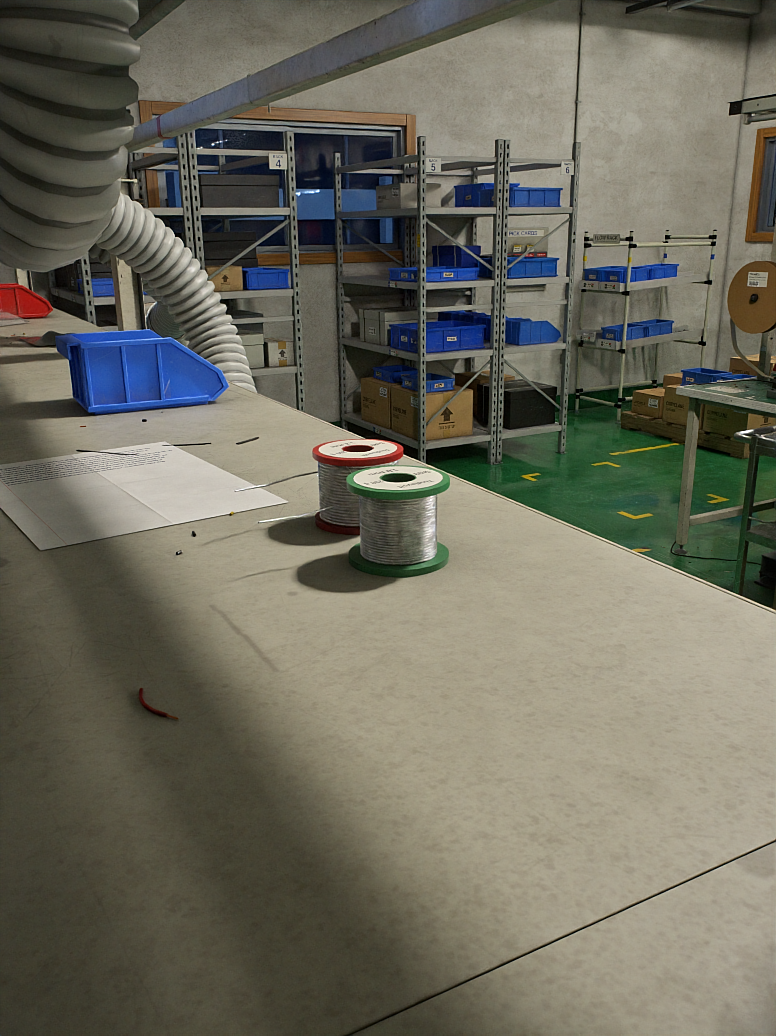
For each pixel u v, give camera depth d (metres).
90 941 0.238
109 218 0.561
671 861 0.265
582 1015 0.214
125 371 0.934
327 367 6.543
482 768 0.312
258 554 0.523
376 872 0.262
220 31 5.581
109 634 0.421
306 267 6.260
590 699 0.357
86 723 0.345
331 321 6.459
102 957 0.233
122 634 0.421
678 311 7.998
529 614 0.436
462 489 0.649
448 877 0.260
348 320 6.520
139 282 1.456
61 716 0.350
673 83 7.298
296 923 0.243
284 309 6.268
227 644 0.409
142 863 0.267
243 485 0.664
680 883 0.257
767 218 7.739
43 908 0.250
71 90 0.472
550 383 7.545
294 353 5.130
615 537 4.521
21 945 0.237
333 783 0.305
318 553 0.523
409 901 0.251
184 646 0.408
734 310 3.894
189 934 0.240
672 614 0.434
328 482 0.555
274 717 0.347
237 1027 0.212
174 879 0.261
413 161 5.216
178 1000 0.220
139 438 0.826
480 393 6.279
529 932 0.239
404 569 0.486
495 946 0.235
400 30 0.603
